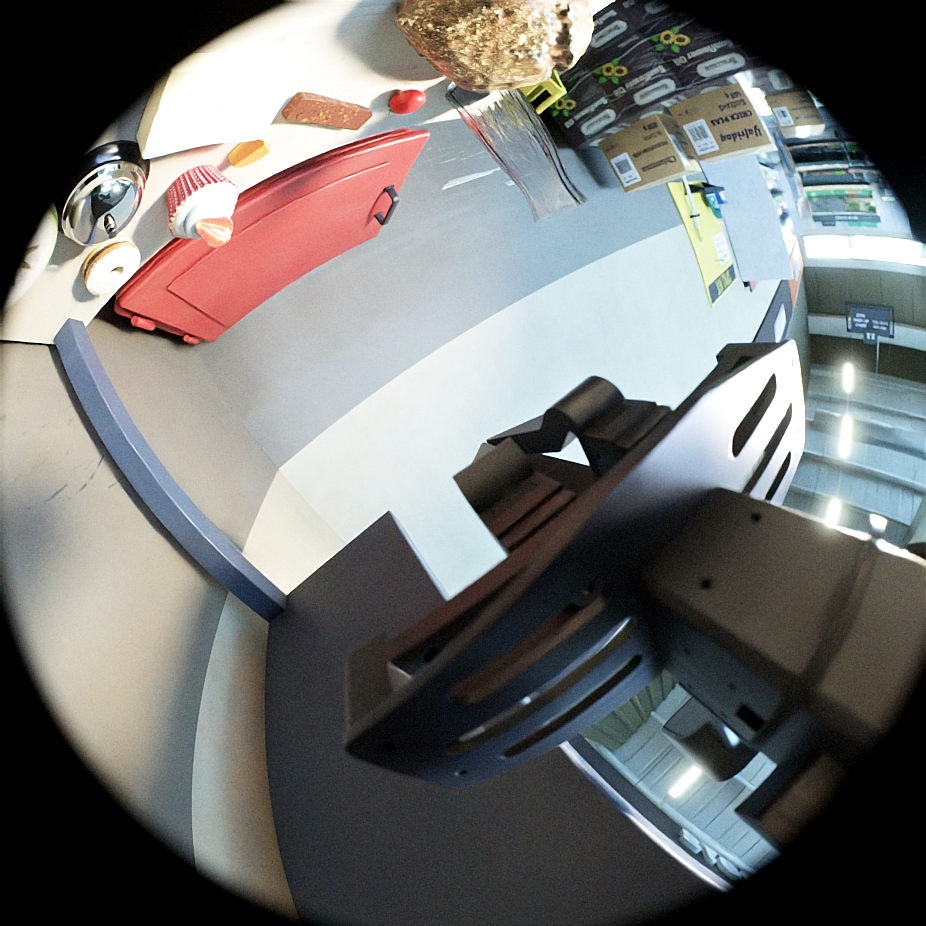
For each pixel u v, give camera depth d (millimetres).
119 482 175
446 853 61
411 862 59
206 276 304
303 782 106
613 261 1109
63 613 59
